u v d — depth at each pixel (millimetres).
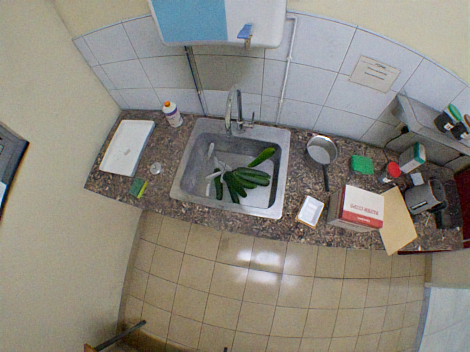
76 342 593
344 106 743
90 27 489
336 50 512
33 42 327
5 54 222
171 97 917
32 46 332
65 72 566
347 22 406
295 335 1170
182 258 1473
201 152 1051
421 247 668
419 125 509
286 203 802
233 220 776
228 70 706
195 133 960
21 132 413
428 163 871
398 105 618
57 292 583
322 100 749
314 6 397
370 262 1398
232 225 767
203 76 755
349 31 431
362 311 1205
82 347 625
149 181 854
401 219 720
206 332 1196
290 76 675
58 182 668
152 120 1015
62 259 671
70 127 699
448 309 991
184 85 822
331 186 829
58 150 646
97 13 432
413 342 932
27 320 317
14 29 208
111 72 756
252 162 1028
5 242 329
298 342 1138
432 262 1215
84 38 531
